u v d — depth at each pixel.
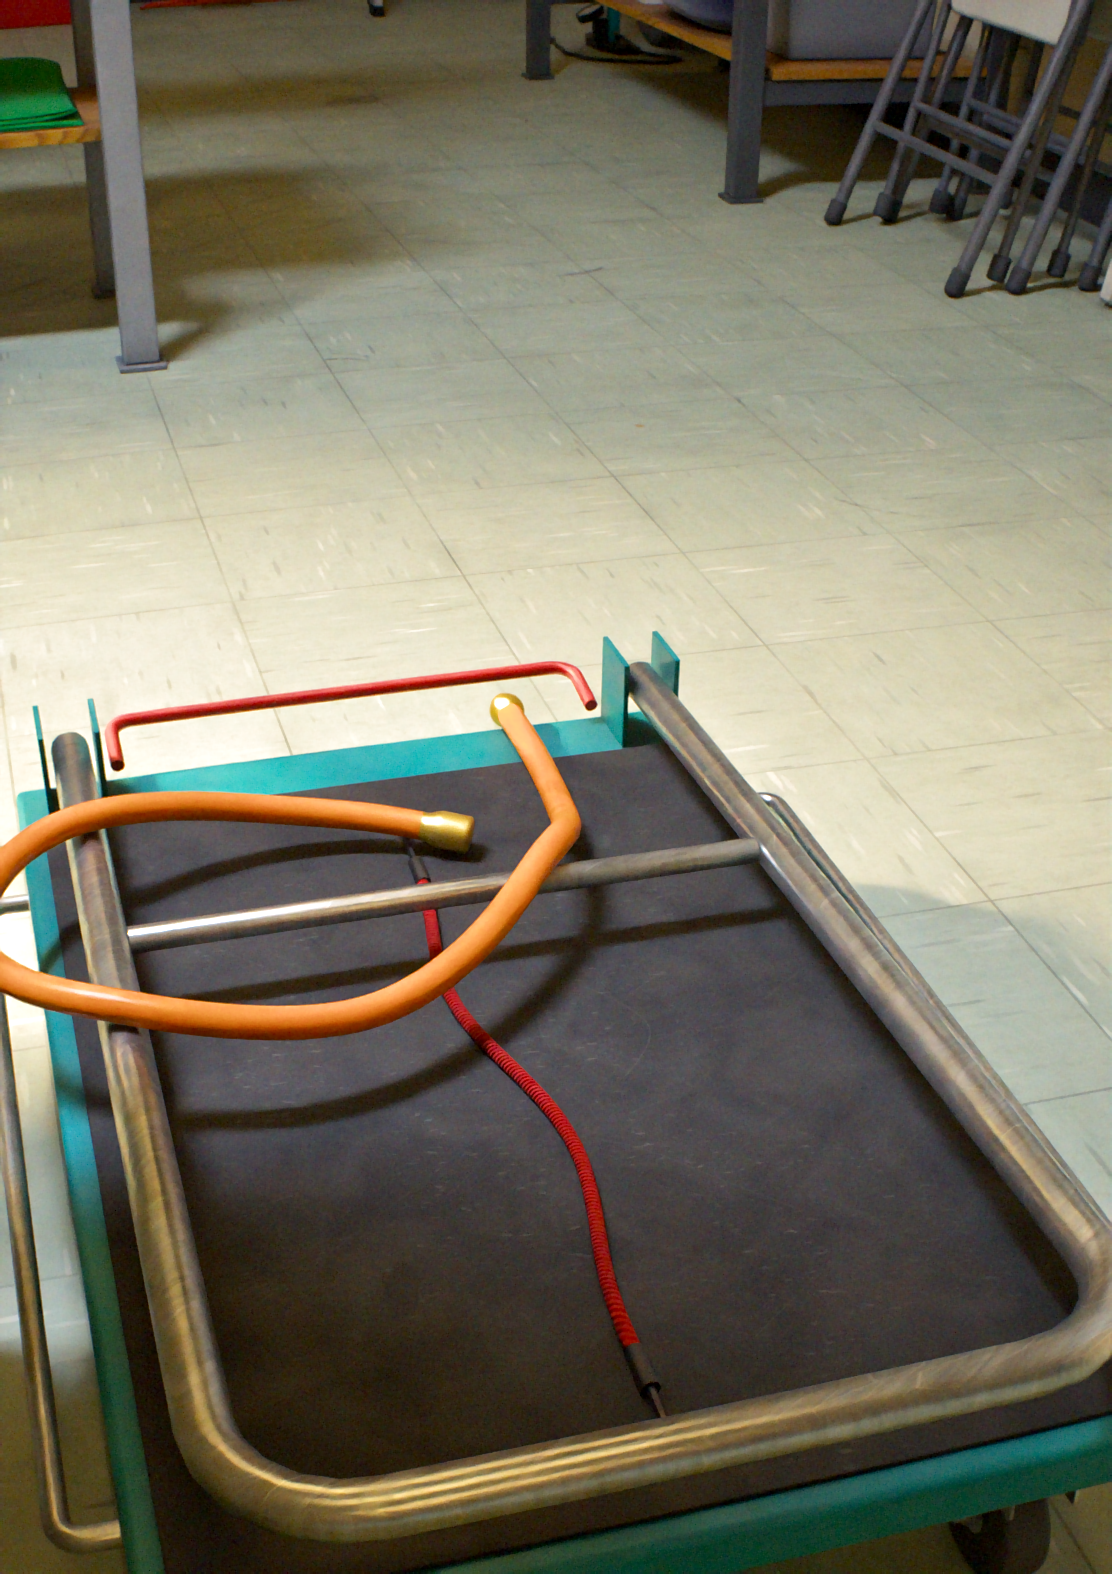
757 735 1.653
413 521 2.041
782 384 2.424
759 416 2.322
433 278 2.823
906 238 3.051
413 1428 0.846
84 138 2.336
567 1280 0.922
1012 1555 0.903
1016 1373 0.780
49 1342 1.074
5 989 0.996
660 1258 0.934
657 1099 1.033
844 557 1.969
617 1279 0.922
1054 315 2.707
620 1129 1.013
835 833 1.522
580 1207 0.963
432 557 1.962
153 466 2.180
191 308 2.702
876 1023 1.089
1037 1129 1.037
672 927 1.166
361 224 3.096
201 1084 1.042
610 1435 0.750
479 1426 0.847
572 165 3.463
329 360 2.497
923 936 1.405
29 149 3.634
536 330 2.606
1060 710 1.698
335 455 2.205
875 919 1.201
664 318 2.657
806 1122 1.018
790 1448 0.762
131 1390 0.867
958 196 3.134
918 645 1.801
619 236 3.033
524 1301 0.910
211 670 1.752
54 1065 1.063
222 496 2.102
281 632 1.817
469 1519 0.735
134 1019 0.973
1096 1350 0.793
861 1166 0.989
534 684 1.729
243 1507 0.732
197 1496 0.814
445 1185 0.976
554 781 1.265
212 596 1.885
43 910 1.185
